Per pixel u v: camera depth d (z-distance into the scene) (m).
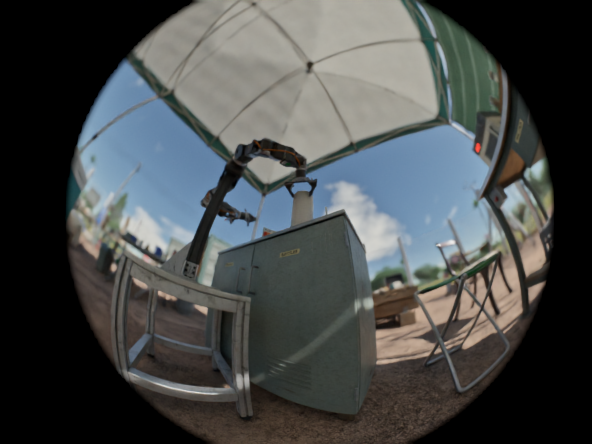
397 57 0.630
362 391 0.164
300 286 0.423
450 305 1.041
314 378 0.219
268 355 0.315
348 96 1.331
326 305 0.347
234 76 0.964
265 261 0.566
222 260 0.780
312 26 0.530
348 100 1.353
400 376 0.255
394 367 0.357
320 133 1.663
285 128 1.750
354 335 0.262
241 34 0.462
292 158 0.633
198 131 1.116
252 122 1.509
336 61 1.003
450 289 1.865
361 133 1.540
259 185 2.069
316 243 0.482
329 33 0.612
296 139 1.777
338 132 1.603
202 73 0.715
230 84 1.021
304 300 0.388
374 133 1.497
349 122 1.508
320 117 1.572
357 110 1.400
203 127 1.195
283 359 0.292
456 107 0.585
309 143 1.774
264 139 0.526
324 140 1.705
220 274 0.714
